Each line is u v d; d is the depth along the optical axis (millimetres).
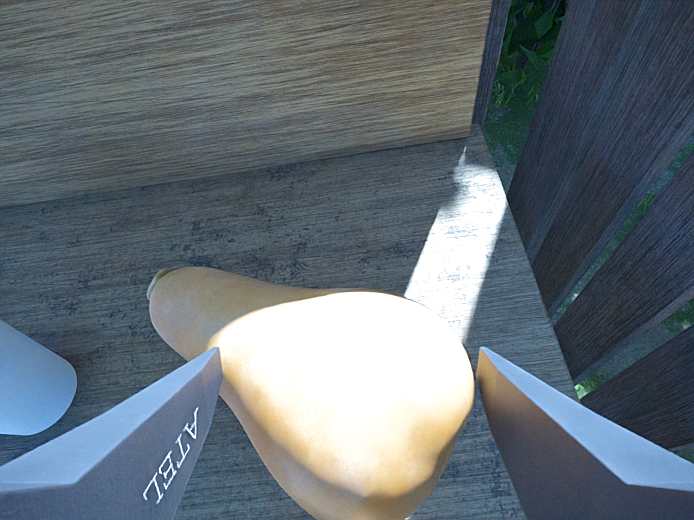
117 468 78
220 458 303
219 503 288
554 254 642
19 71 324
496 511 269
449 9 315
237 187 429
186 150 406
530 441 94
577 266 576
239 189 427
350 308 115
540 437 90
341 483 99
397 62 348
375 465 98
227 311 131
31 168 407
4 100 344
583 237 549
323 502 103
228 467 299
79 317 373
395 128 408
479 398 303
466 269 355
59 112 358
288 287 139
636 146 421
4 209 450
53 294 389
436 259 363
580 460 78
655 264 422
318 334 110
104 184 434
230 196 424
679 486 62
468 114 402
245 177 434
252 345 120
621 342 503
